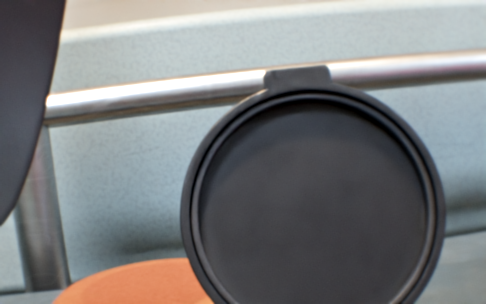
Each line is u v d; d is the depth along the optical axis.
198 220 0.172
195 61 0.439
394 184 0.174
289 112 0.176
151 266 0.236
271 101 0.173
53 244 0.364
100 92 0.360
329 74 0.173
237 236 0.171
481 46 0.452
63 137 0.438
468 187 0.461
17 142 0.077
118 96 0.360
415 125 0.454
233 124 0.172
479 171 0.461
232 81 0.364
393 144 0.175
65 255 0.373
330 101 0.175
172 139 0.443
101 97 0.360
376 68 0.369
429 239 0.169
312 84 0.173
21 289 0.447
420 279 0.167
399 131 0.173
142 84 0.363
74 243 0.445
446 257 0.272
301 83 0.173
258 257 0.171
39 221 0.359
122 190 0.444
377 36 0.446
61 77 0.434
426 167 0.172
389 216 0.173
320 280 0.170
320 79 0.173
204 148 0.170
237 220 0.172
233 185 0.173
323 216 0.172
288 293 0.170
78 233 0.445
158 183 0.445
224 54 0.440
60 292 0.289
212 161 0.174
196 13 0.460
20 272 0.444
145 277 0.226
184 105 0.364
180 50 0.438
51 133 0.437
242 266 0.170
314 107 0.177
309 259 0.171
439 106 0.454
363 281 0.170
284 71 0.173
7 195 0.071
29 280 0.364
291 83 0.173
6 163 0.074
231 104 0.371
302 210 0.173
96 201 0.443
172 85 0.362
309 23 0.442
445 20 0.449
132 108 0.362
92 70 0.435
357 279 0.170
